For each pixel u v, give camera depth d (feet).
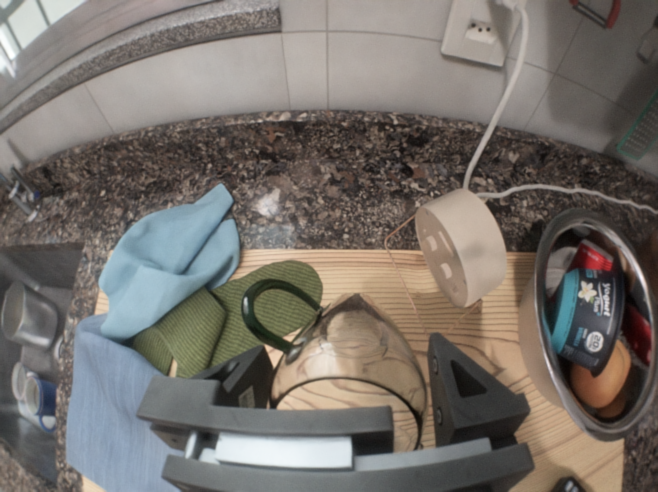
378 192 1.237
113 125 1.054
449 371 0.346
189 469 0.197
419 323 1.010
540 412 0.867
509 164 1.278
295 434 0.227
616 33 0.572
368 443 0.236
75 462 0.687
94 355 0.799
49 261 1.298
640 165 1.166
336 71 0.974
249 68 0.938
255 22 0.764
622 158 1.165
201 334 0.894
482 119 1.136
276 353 0.954
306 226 1.159
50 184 1.209
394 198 1.228
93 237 1.116
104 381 0.788
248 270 1.072
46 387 1.139
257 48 0.868
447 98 1.060
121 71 0.824
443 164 1.317
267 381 0.416
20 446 0.737
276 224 1.160
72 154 1.060
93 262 1.063
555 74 0.857
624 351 0.712
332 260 1.099
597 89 0.846
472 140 1.165
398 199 1.226
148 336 0.935
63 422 0.752
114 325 0.867
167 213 1.099
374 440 0.232
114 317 0.867
